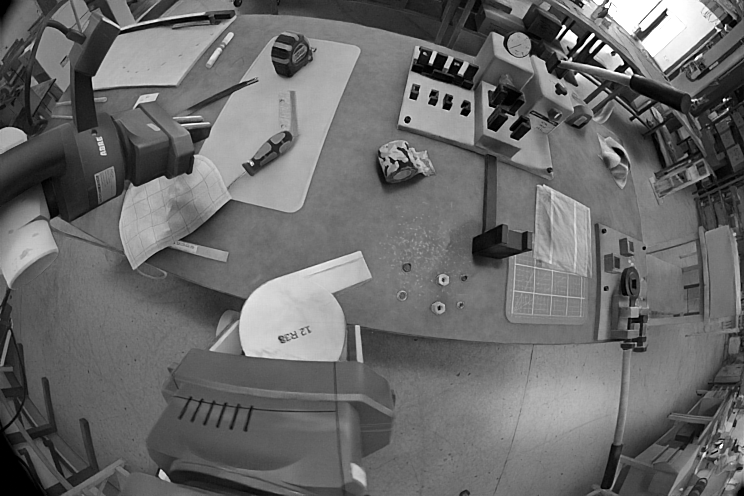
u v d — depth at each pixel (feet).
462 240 1.410
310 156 1.371
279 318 0.515
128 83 1.236
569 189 1.708
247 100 1.400
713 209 6.912
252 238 1.202
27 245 0.174
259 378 0.297
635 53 4.346
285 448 0.201
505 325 1.320
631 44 4.689
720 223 10.362
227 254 1.146
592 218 1.689
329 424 0.247
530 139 1.695
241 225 1.207
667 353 4.928
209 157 1.256
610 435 3.820
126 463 1.791
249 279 1.146
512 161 1.594
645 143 7.656
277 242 1.222
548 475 3.357
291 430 0.228
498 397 3.791
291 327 0.517
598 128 2.096
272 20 1.672
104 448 1.684
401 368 3.694
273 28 1.641
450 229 1.414
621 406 1.148
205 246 1.138
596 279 1.542
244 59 1.501
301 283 0.567
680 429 3.589
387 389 0.356
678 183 7.961
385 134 1.508
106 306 2.812
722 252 2.284
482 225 1.460
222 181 1.196
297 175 1.328
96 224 0.982
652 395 4.380
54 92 1.298
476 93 1.650
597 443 3.716
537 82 1.463
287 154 1.350
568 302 1.427
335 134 1.447
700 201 7.931
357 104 1.536
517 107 1.454
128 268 3.146
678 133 10.252
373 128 1.505
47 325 2.014
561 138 1.861
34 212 0.200
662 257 5.890
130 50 1.321
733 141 4.905
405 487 3.035
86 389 2.063
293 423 0.239
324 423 0.248
